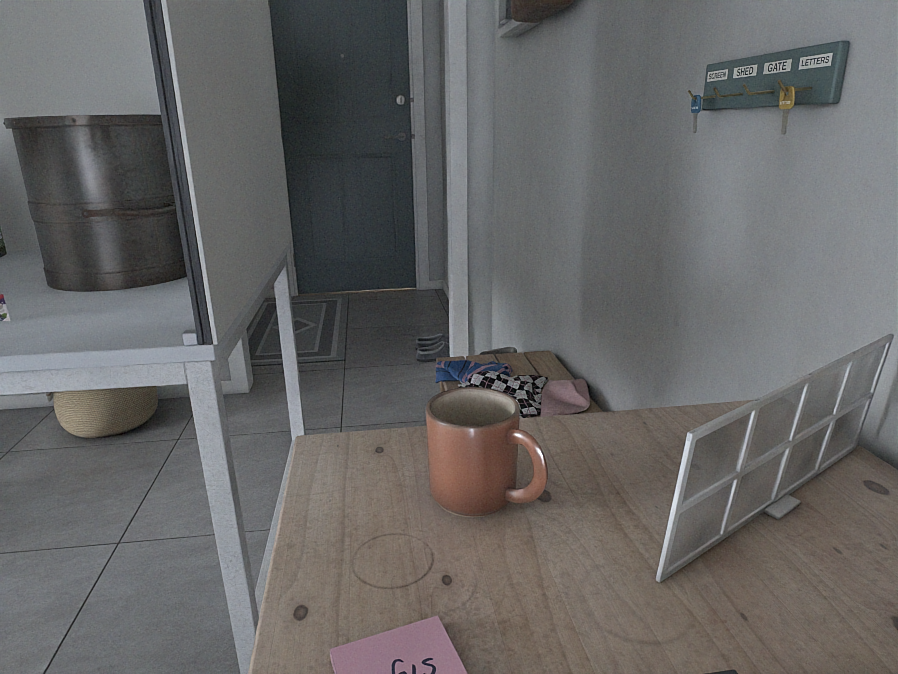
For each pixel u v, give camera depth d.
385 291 4.179
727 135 0.866
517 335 2.199
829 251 0.687
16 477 1.984
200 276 0.785
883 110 0.602
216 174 0.860
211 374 0.842
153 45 0.690
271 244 1.286
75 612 1.415
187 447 2.159
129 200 1.085
